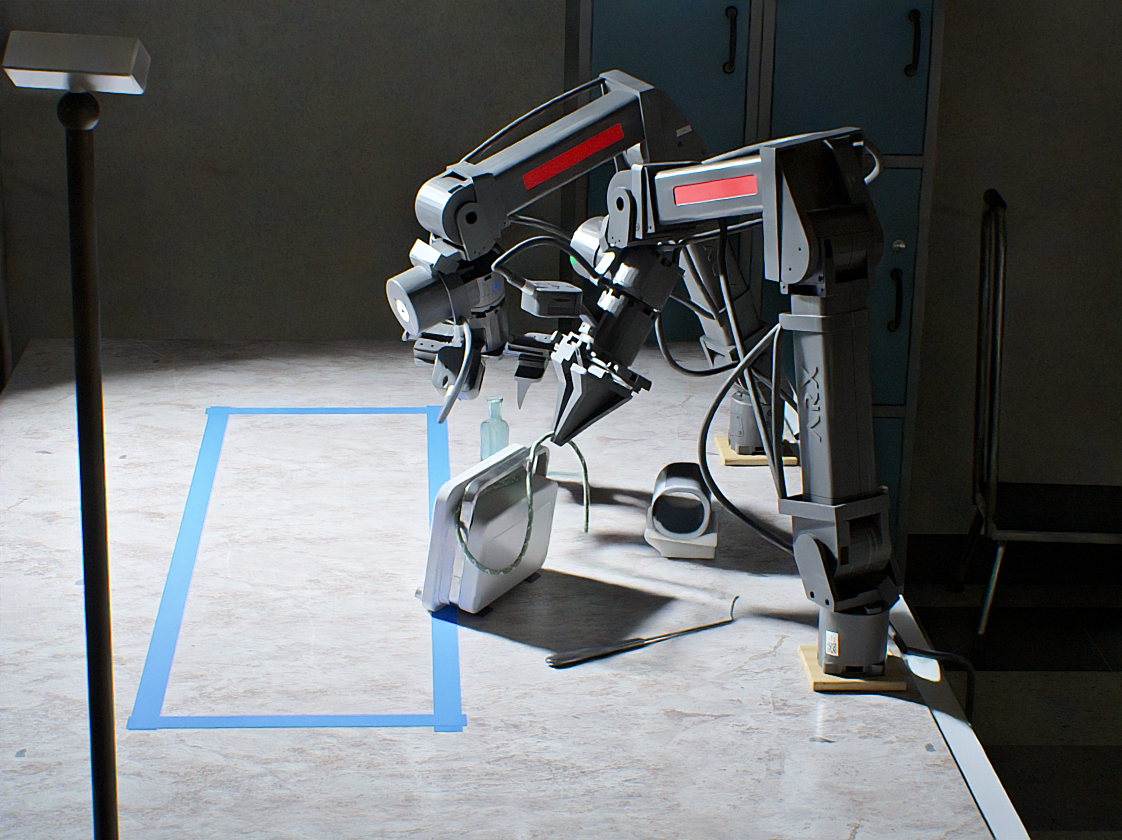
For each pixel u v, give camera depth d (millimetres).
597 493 2553
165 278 4443
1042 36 4377
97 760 1698
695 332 4044
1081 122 4429
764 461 2650
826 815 1854
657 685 2081
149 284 4446
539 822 1832
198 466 2606
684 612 2241
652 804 1865
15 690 2040
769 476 2619
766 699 2058
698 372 2522
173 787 1874
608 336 2255
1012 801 3799
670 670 2112
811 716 2027
